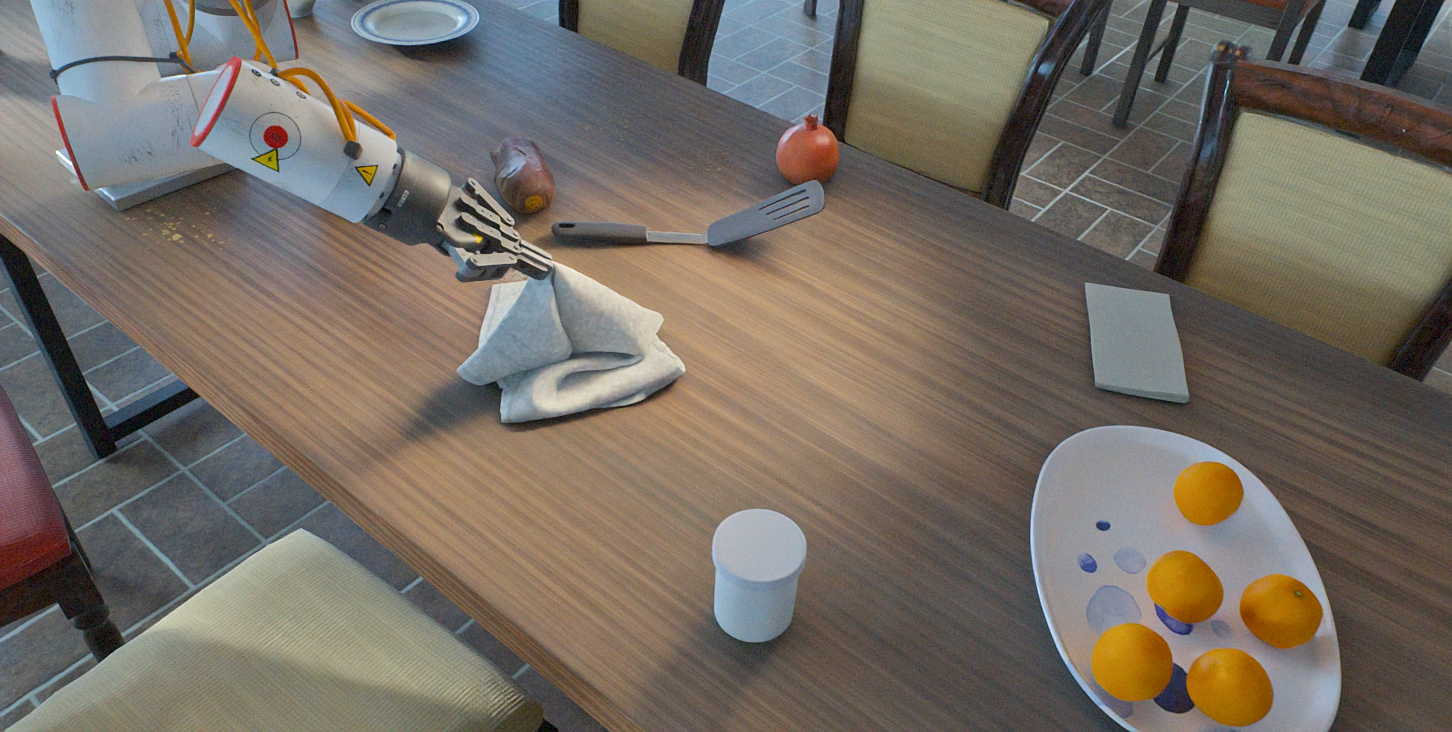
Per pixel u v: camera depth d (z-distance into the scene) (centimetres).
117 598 175.3
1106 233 276.6
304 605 118.9
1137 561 92.3
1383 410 110.6
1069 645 85.2
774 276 123.8
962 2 168.4
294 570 122.7
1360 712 82.6
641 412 104.9
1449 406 111.6
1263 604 84.3
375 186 87.3
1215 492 92.5
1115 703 81.3
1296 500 100.0
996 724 80.3
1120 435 103.6
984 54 168.7
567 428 102.6
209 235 124.5
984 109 171.7
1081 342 117.0
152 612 173.5
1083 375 112.6
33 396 210.8
